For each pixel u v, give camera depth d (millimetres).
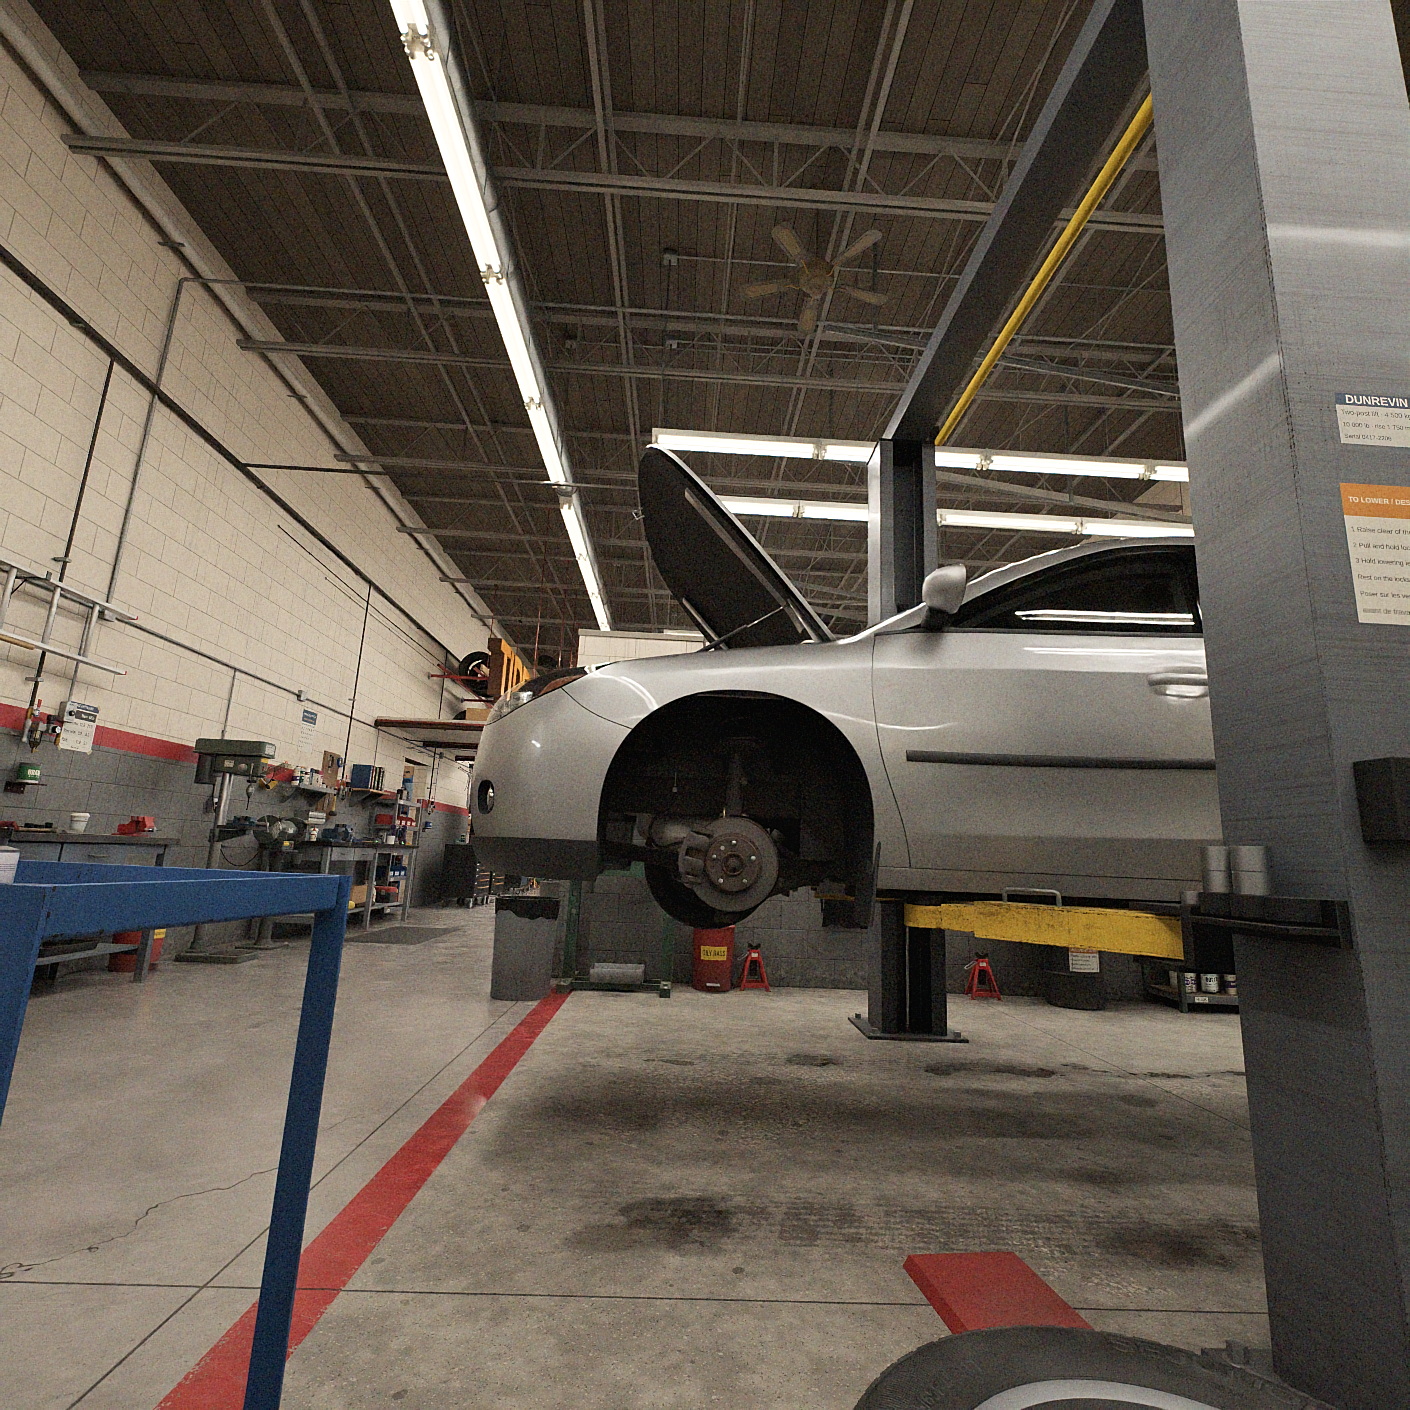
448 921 9299
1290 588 1453
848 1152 2423
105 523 4972
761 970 5404
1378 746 1344
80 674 4831
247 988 4624
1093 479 8825
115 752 5163
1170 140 1909
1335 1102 1299
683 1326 1488
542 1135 2452
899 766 2091
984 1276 1662
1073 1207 2096
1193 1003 5632
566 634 16073
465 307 6421
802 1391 1320
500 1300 1547
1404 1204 1190
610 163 5058
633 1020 4212
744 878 2090
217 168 5227
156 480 5422
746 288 5155
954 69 4366
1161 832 2112
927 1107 2913
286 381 7053
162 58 4502
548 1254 1731
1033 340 6563
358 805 9113
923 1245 1848
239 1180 2033
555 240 5716
